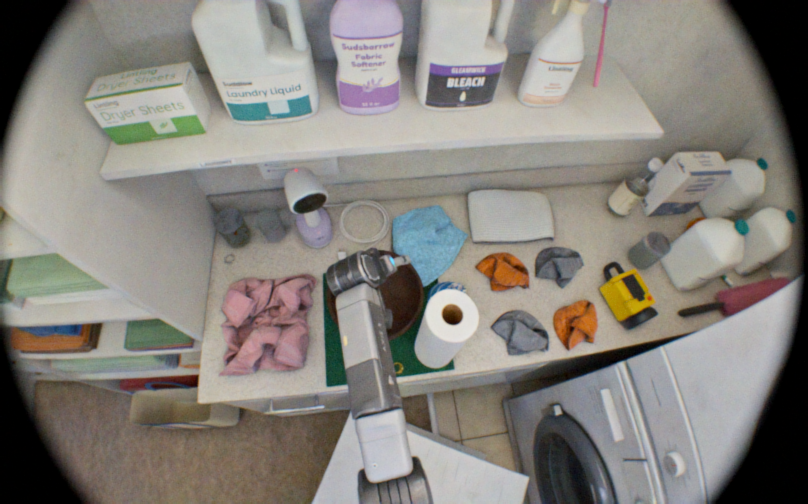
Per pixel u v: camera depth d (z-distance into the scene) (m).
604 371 0.915
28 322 0.716
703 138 1.081
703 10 0.669
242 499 1.456
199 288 0.935
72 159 0.502
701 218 1.109
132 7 0.551
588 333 0.907
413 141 0.614
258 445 1.572
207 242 1.014
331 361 0.898
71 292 0.693
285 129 0.618
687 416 0.639
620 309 0.948
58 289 0.675
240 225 0.985
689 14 0.682
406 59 0.728
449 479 0.926
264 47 0.494
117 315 0.743
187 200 0.909
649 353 0.744
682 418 0.646
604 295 0.999
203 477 1.488
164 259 0.772
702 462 0.587
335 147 0.601
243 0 0.442
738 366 0.523
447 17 0.496
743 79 0.852
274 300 0.926
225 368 0.832
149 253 0.714
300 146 0.600
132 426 1.566
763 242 0.943
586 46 0.753
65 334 0.931
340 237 1.078
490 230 1.075
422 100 0.640
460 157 1.038
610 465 0.899
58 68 0.458
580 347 0.939
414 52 0.729
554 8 0.511
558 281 1.025
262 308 0.912
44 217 0.439
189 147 0.593
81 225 0.519
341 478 0.919
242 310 0.881
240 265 1.022
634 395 0.808
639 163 1.157
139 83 0.521
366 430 0.380
